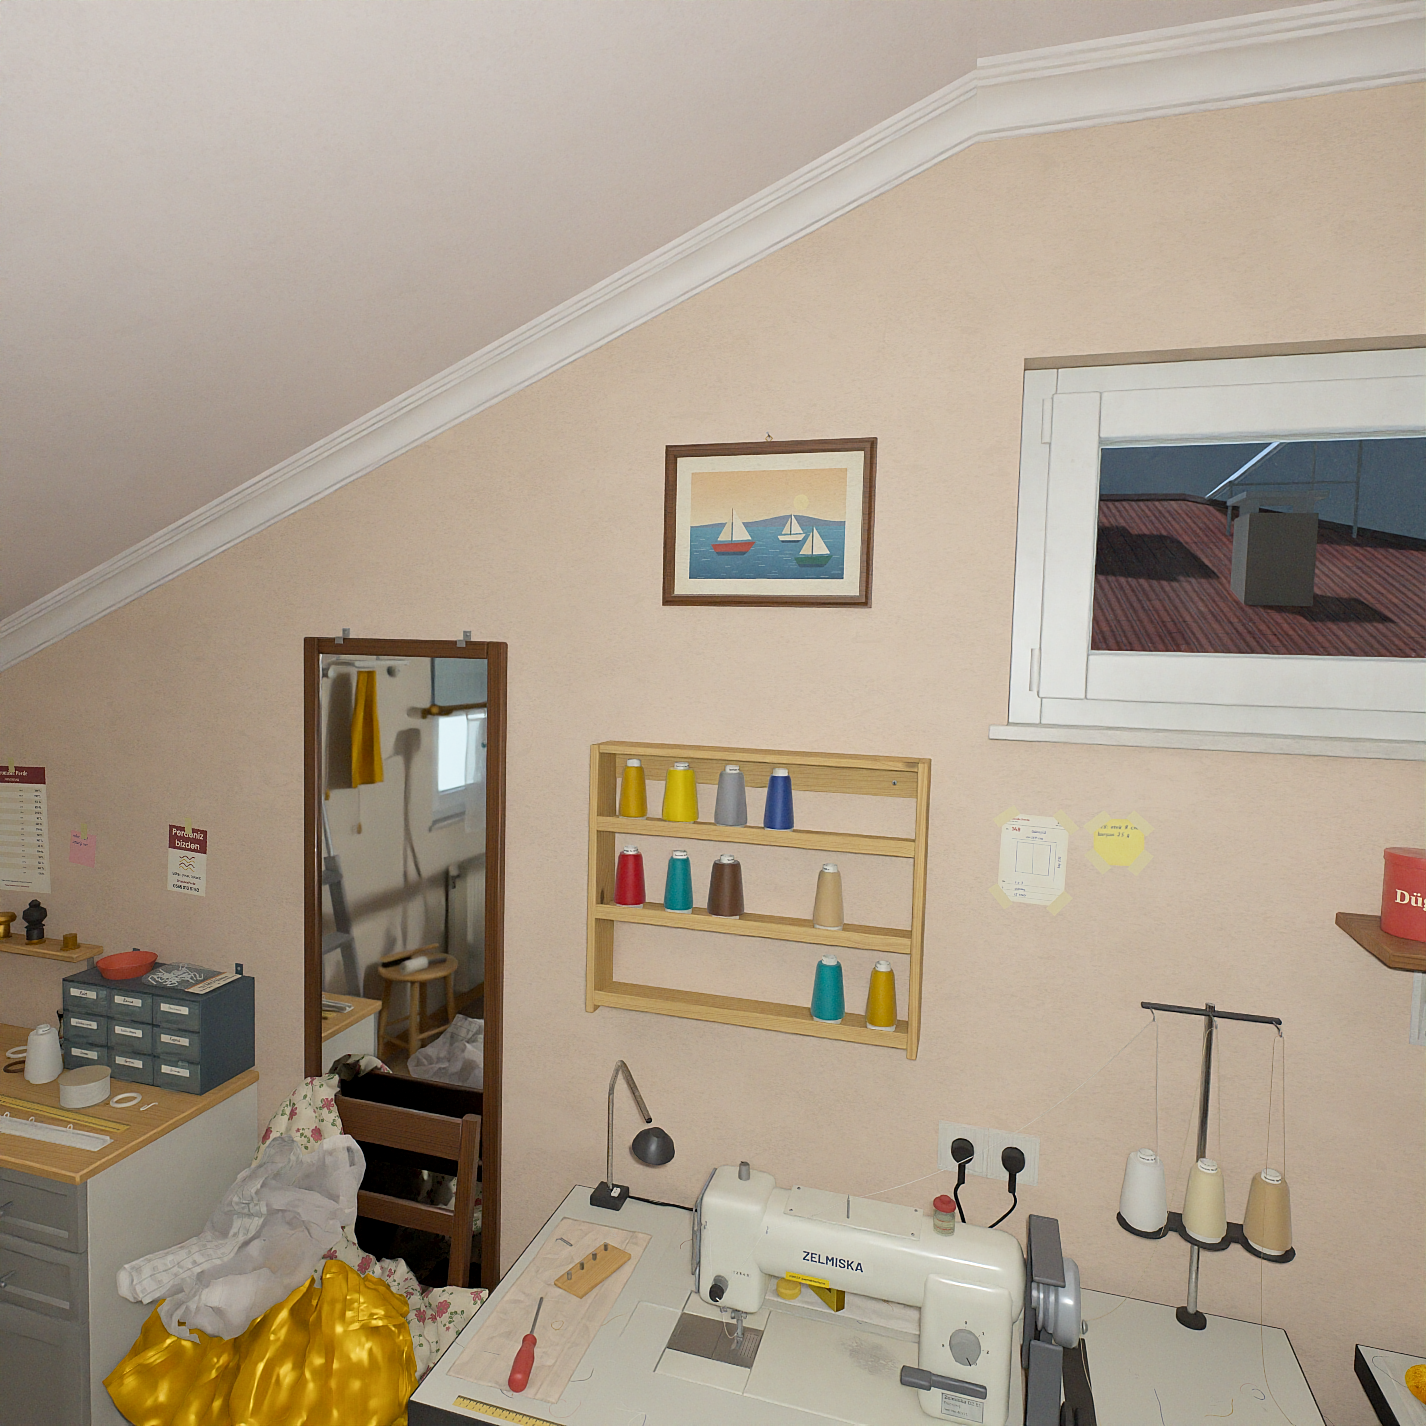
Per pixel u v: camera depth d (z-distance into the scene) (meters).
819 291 1.632
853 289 1.615
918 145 1.554
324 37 0.996
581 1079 1.847
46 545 1.852
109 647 2.132
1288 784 1.465
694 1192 1.791
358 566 1.931
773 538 1.672
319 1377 1.504
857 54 1.332
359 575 1.931
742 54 1.248
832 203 1.606
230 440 1.723
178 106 1.011
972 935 1.616
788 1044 1.721
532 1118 1.883
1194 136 1.455
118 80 0.957
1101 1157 1.575
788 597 1.660
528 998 1.871
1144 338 1.490
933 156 1.556
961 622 1.594
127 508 1.828
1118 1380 1.369
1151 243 1.480
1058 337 1.526
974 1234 1.314
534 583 1.819
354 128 1.129
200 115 1.032
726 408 1.691
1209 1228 1.413
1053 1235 1.324
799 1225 1.341
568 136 1.277
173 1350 1.570
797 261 1.640
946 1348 1.270
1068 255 1.515
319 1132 1.882
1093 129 1.495
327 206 1.238
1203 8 1.324
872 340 1.611
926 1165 1.660
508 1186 1.907
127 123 1.009
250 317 1.401
